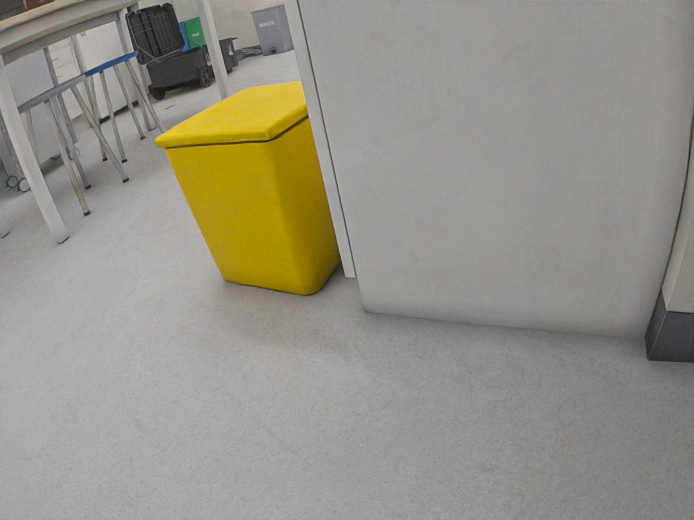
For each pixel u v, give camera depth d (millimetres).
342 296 728
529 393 505
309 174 658
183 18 3963
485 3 367
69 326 793
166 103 2712
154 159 1614
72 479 484
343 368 601
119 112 3048
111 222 1187
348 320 679
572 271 510
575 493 380
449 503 411
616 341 532
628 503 346
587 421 448
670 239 427
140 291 850
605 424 437
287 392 581
